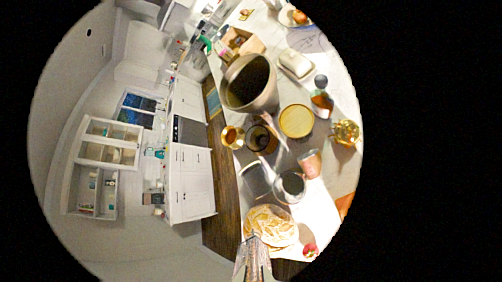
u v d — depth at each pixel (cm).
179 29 188.9
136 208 149.3
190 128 204.6
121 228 121.4
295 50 26.8
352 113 12.4
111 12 98.3
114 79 209.7
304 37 22.2
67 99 107.3
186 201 146.2
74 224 80.4
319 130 22.6
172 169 155.0
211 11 123.4
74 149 103.3
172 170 154.4
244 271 6.4
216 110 223.3
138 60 230.0
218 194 175.0
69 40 57.5
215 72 86.4
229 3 103.9
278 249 19.1
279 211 26.0
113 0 77.0
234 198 144.3
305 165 22.0
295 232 18.7
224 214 151.8
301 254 15.4
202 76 278.4
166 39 191.4
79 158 105.2
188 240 167.0
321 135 21.9
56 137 96.8
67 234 65.4
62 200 69.5
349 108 13.1
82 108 149.8
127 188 155.4
